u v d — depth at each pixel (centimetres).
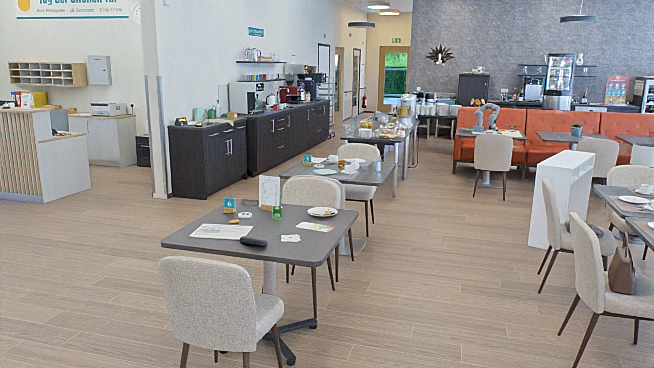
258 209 321.6
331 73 1290.7
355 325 327.1
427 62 1170.9
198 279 214.2
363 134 629.7
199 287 216.1
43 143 581.5
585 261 273.2
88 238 476.7
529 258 445.7
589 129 770.4
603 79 1079.4
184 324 231.6
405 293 373.8
